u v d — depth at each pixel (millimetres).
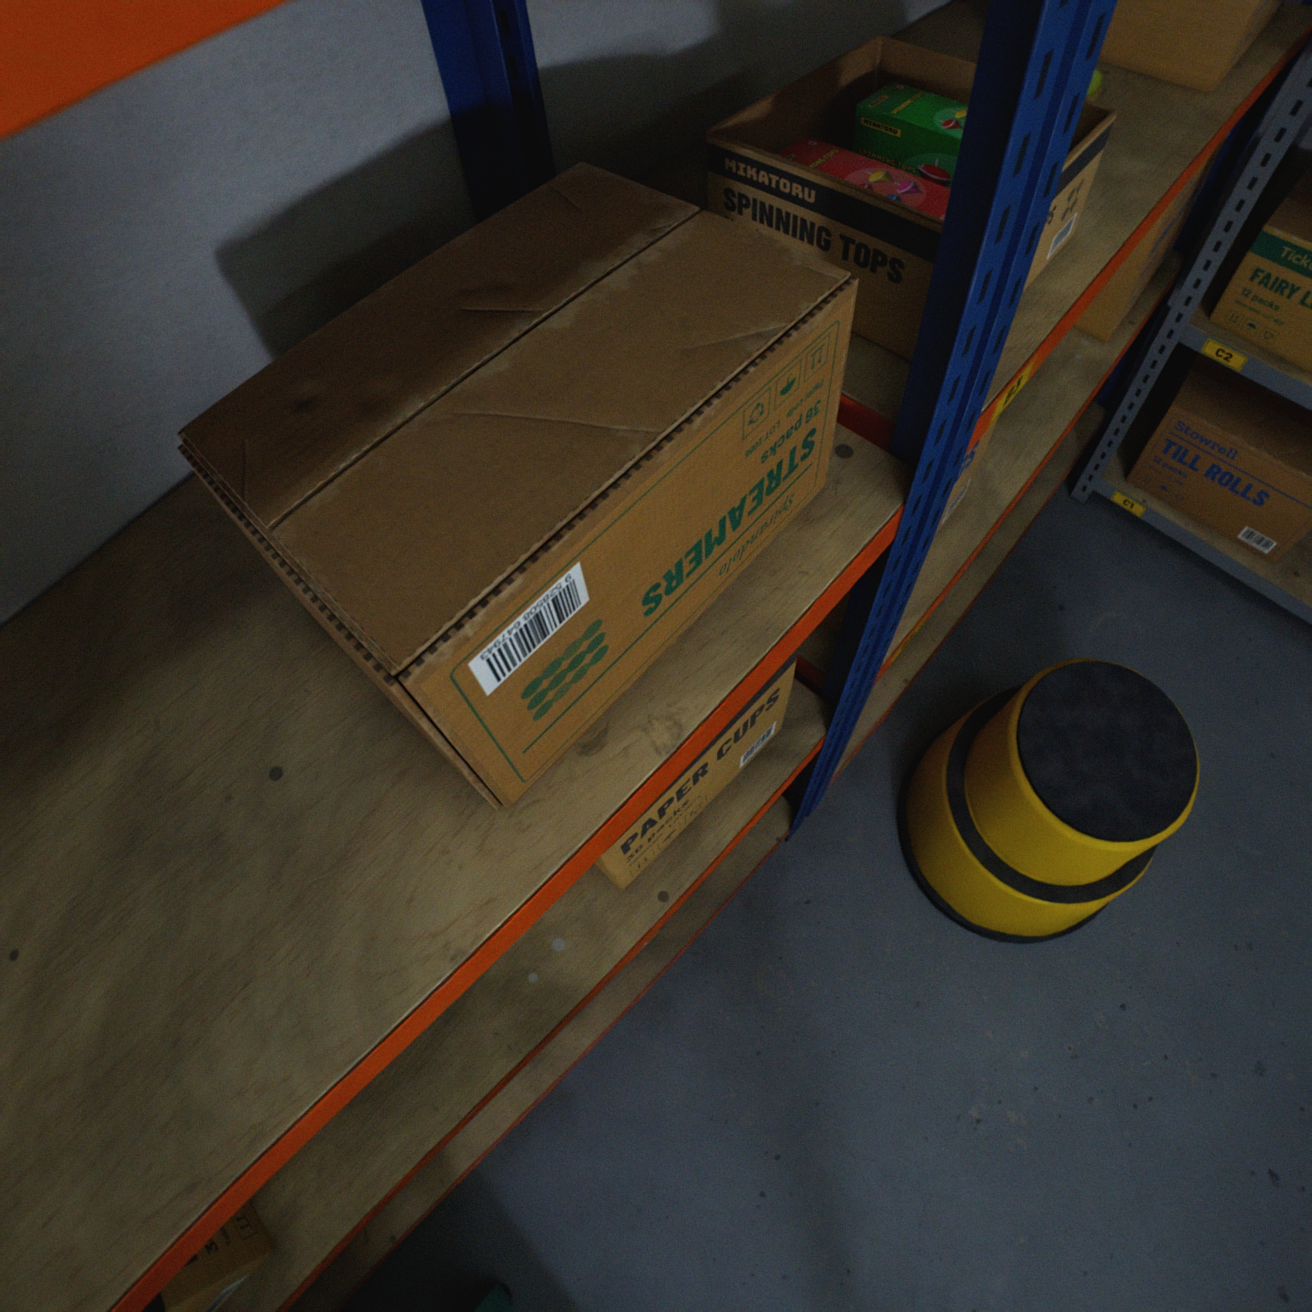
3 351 440
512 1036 727
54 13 73
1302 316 1087
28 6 71
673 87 753
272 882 410
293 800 437
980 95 326
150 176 451
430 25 525
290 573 319
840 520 515
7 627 527
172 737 466
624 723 450
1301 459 1271
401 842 419
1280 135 935
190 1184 324
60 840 430
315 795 438
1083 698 1002
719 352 360
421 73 551
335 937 391
